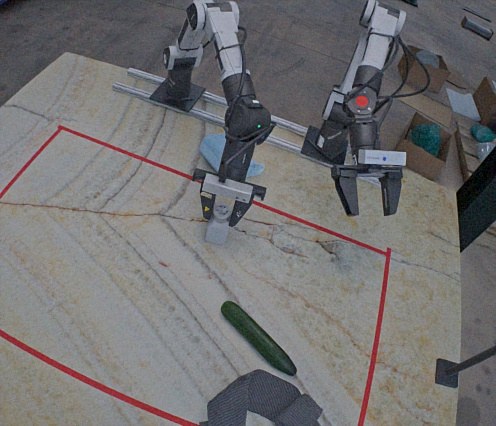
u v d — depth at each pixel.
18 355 0.617
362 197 1.040
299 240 0.911
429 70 2.836
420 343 0.802
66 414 0.578
